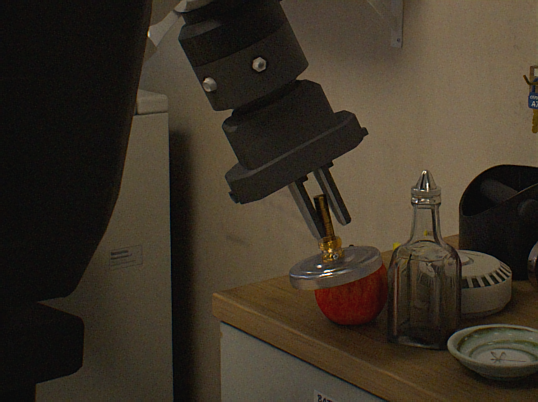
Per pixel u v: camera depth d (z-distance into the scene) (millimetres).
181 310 2009
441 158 1454
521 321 1060
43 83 483
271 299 1118
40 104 485
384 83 1529
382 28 1524
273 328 1057
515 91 1345
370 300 1030
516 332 976
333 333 1023
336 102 1615
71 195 512
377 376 942
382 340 1006
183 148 1959
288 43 884
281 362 1062
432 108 1459
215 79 871
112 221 1790
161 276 1861
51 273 526
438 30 1439
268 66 870
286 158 896
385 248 1555
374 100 1549
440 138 1452
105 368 1808
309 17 1648
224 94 874
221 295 1130
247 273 1832
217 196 1885
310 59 1654
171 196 2005
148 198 1830
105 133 518
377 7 1469
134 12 511
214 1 865
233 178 897
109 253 1791
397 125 1515
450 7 1419
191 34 866
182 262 1993
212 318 1928
